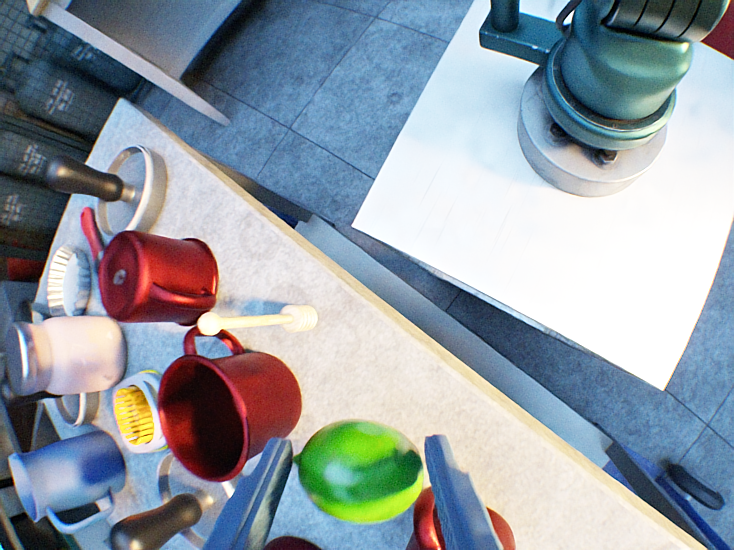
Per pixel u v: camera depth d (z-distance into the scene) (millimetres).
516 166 330
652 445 781
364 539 237
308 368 264
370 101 1159
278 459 139
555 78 228
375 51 1173
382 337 247
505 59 341
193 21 1140
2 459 1111
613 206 296
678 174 274
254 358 246
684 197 271
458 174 349
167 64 1196
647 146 249
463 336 823
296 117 1255
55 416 406
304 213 948
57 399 367
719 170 257
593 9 160
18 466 253
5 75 1007
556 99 229
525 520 201
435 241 351
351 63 1201
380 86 1152
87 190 284
